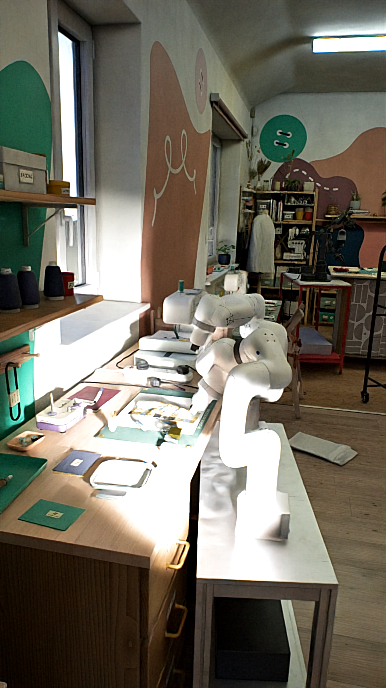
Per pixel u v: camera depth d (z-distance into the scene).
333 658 1.672
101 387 1.881
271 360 1.227
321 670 1.237
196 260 4.003
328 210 6.656
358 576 2.060
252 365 1.197
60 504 1.156
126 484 1.253
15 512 1.124
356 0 3.718
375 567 2.117
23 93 1.470
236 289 3.497
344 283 4.589
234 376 1.182
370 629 1.795
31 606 1.108
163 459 1.389
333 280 4.788
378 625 1.814
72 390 1.900
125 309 2.510
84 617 1.083
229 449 1.230
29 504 1.157
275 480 1.326
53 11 2.030
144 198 2.621
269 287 6.852
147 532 1.069
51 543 1.038
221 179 6.002
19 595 1.108
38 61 1.533
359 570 2.096
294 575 1.193
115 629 1.073
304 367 4.927
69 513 1.123
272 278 6.837
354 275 4.775
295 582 1.172
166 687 1.319
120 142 2.520
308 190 6.511
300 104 6.541
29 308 1.351
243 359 1.306
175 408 1.715
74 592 1.072
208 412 1.723
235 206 6.044
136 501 1.183
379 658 1.677
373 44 4.407
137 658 1.080
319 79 5.855
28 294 1.338
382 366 5.046
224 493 1.535
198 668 1.243
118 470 1.320
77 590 1.069
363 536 2.322
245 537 1.327
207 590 1.184
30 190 1.233
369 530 2.368
